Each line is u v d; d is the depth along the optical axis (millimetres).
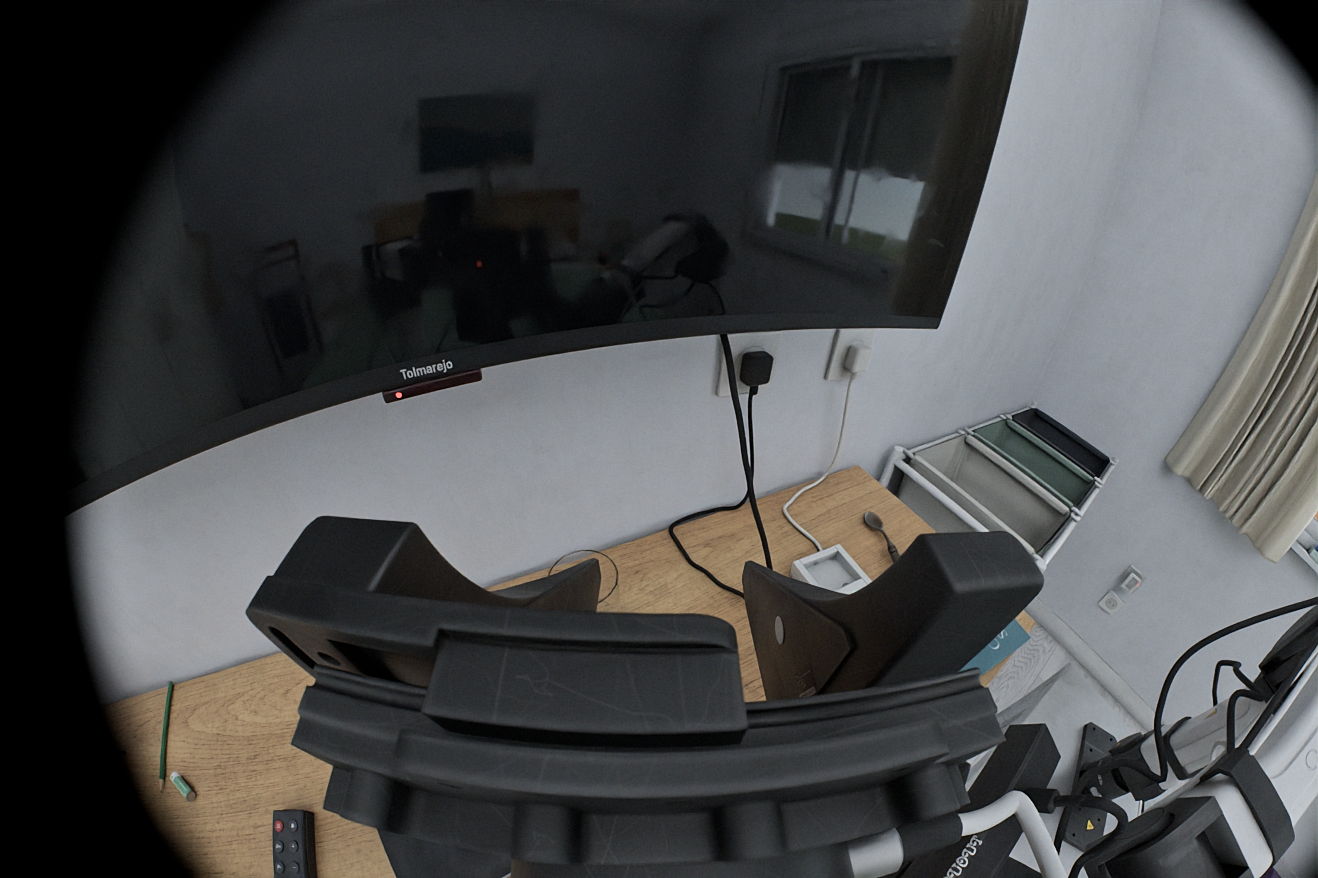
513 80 110
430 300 154
